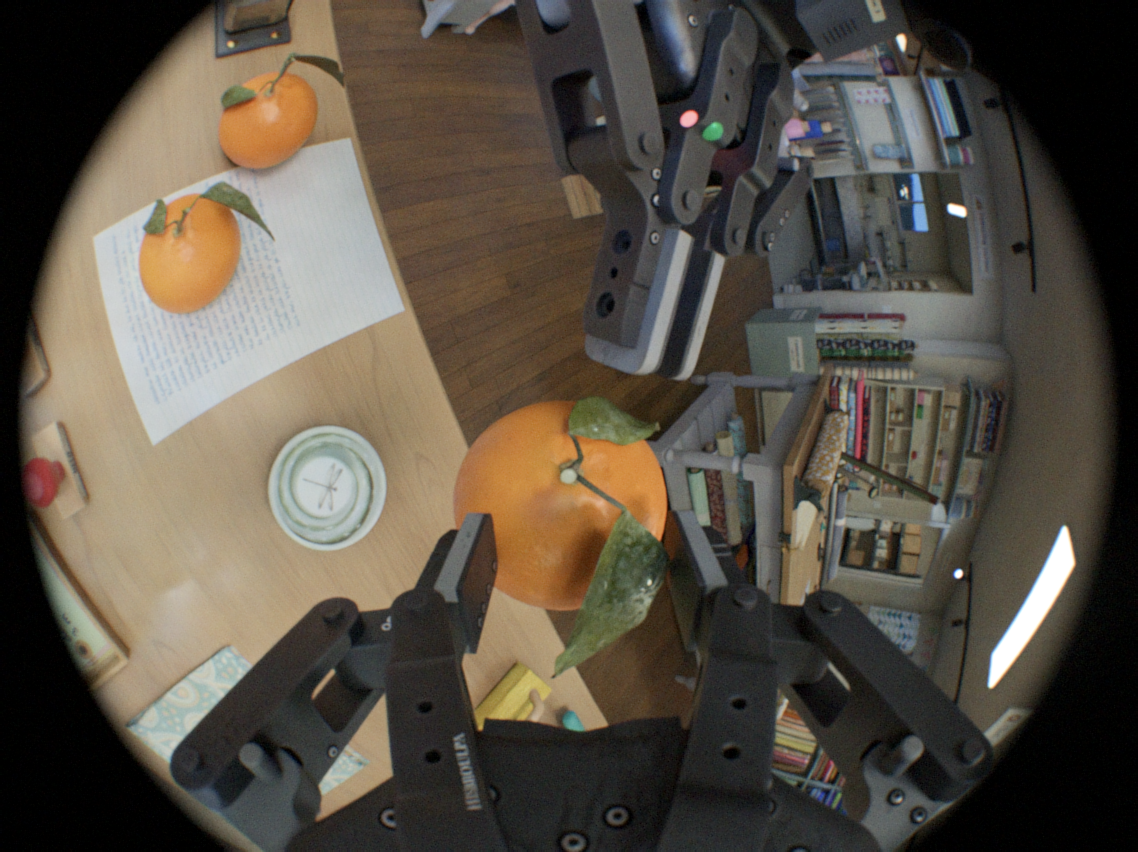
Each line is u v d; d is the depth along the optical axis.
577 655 0.119
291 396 0.271
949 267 4.615
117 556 0.158
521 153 1.463
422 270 1.234
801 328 2.934
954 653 2.317
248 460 0.248
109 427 0.159
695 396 2.627
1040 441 1.433
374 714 0.319
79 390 0.135
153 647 0.168
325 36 0.218
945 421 2.552
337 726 0.062
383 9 0.886
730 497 2.350
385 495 0.335
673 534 0.112
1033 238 1.232
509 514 0.123
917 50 2.157
